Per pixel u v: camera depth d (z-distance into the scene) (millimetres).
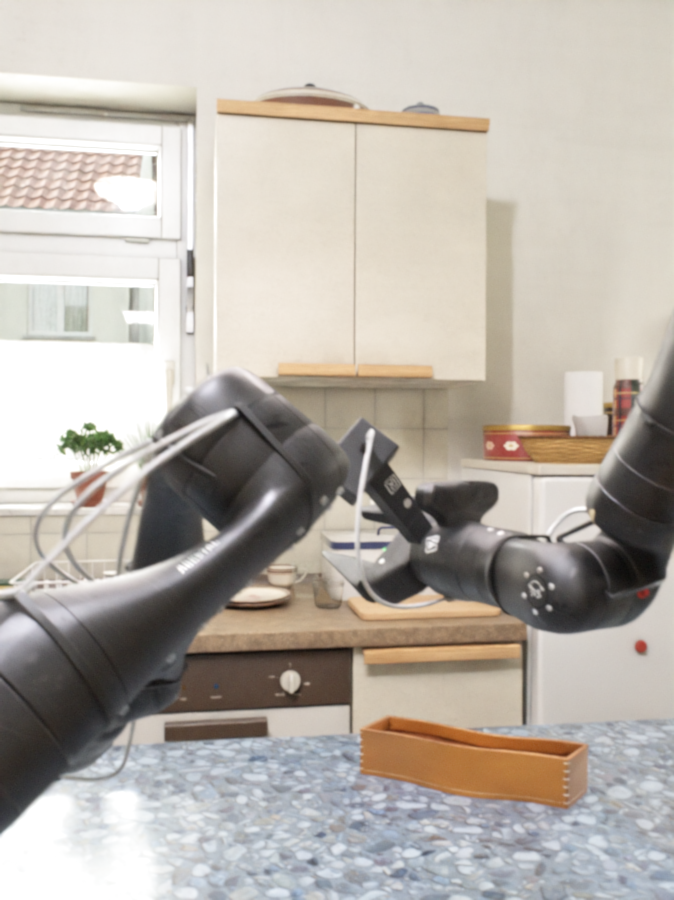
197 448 476
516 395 2475
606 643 1853
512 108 2464
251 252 2010
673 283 2557
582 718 1846
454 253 2096
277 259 2021
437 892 1042
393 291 2071
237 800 1304
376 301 2064
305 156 2030
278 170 2019
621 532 571
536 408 2486
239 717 1762
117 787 1350
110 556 2281
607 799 1314
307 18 2359
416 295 2081
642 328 2541
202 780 1379
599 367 2519
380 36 2395
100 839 1175
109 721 405
